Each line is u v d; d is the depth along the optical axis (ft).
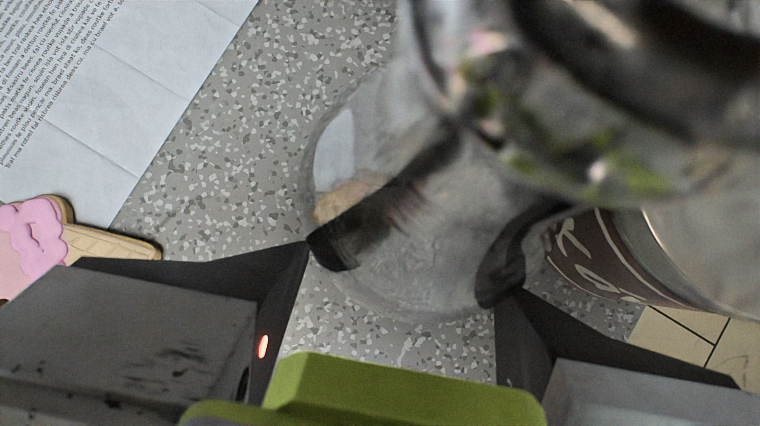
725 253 0.497
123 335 0.292
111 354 0.278
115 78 0.881
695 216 0.499
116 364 0.272
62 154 0.867
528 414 0.230
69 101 0.876
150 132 0.874
